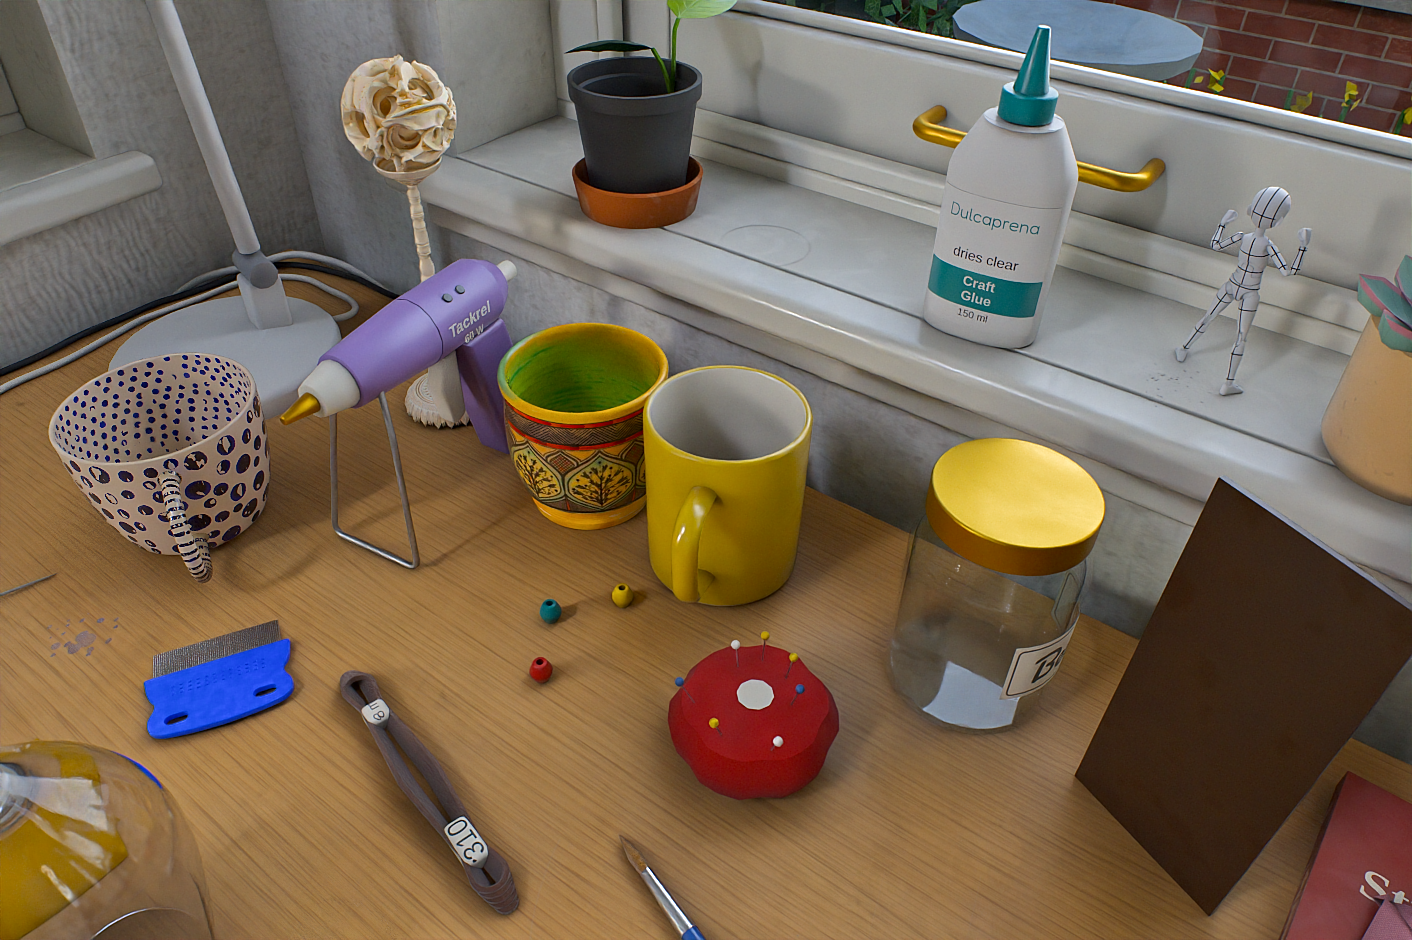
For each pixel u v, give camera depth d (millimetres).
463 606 493
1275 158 485
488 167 662
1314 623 296
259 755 423
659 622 487
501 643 475
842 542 534
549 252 654
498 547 527
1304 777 315
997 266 463
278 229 808
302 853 388
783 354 574
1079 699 454
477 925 367
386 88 491
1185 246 523
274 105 761
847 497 622
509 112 702
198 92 553
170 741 427
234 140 746
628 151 561
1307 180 481
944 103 575
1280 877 386
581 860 388
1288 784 322
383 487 564
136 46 661
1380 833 388
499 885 370
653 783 416
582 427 480
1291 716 313
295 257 760
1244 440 434
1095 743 403
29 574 504
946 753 430
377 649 470
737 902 376
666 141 562
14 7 624
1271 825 333
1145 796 385
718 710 404
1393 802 399
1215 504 316
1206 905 372
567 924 368
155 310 716
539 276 694
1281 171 486
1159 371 477
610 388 566
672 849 393
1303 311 497
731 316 552
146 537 494
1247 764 335
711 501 438
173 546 503
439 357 492
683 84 588
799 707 406
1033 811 408
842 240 582
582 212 606
